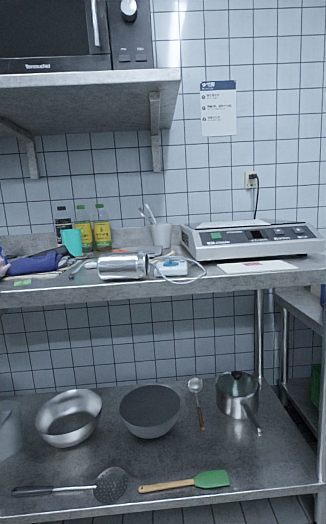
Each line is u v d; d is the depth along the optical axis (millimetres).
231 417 1072
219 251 752
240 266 705
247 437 981
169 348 1339
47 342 1299
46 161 1152
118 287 632
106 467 899
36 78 695
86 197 1188
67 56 736
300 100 1162
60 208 1093
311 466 860
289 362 1388
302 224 824
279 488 801
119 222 1215
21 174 1157
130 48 740
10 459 951
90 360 1328
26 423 1112
